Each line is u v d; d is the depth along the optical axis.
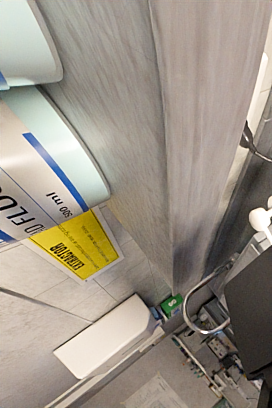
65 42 0.086
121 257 0.546
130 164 0.115
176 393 3.145
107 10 0.060
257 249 0.492
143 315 0.833
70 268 0.438
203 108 0.066
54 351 0.722
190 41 0.051
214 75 0.060
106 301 0.708
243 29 0.056
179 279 0.219
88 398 2.592
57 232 0.345
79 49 0.082
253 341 0.083
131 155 0.107
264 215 0.337
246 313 0.086
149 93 0.068
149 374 3.030
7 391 0.780
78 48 0.082
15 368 0.668
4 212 0.143
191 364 3.246
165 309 1.242
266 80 0.371
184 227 0.129
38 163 0.140
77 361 0.743
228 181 0.590
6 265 0.341
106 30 0.065
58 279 0.445
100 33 0.068
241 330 0.087
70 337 0.756
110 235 0.442
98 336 0.772
